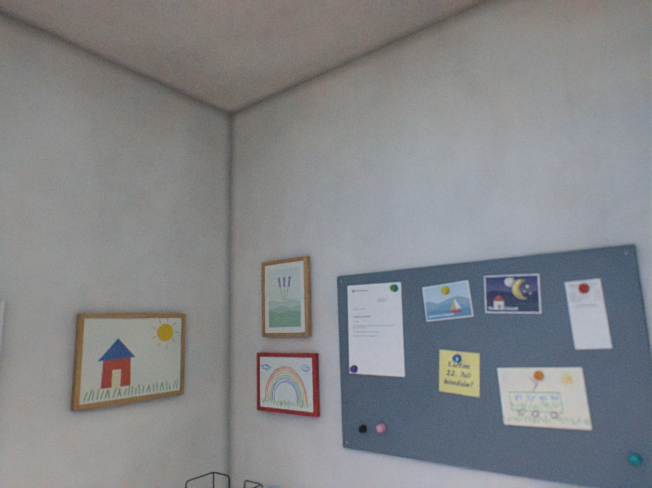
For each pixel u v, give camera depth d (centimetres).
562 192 124.5
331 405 161.7
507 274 129.5
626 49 119.3
